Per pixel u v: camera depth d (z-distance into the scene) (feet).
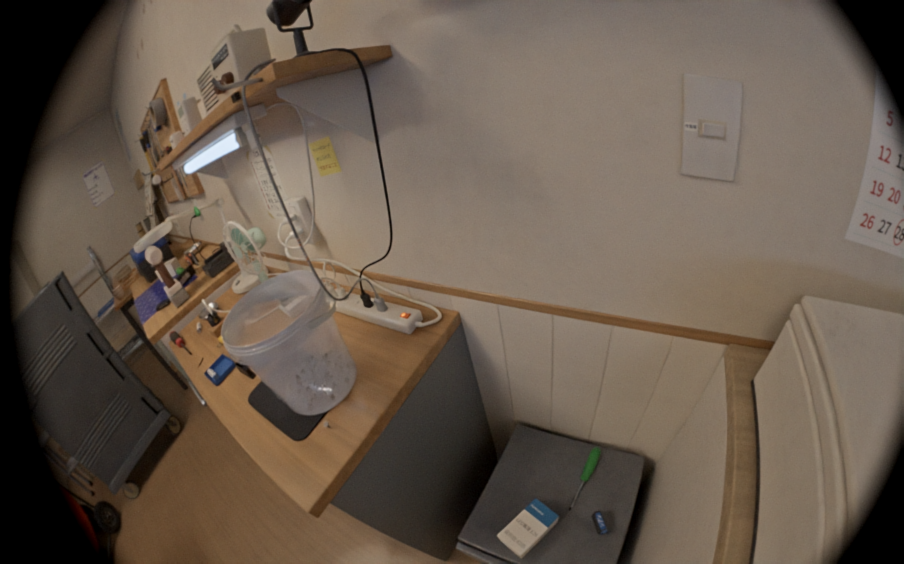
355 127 1.454
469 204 1.619
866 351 0.479
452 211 1.696
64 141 3.777
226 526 2.969
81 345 2.560
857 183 0.595
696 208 1.087
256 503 3.352
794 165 0.756
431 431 2.059
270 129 1.971
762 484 0.686
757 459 0.795
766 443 0.772
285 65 0.845
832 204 0.715
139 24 1.944
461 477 2.658
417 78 1.305
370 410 1.611
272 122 1.916
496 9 0.971
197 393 2.266
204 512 3.097
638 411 1.938
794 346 0.757
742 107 0.771
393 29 1.183
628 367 1.753
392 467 1.704
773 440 0.730
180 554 2.373
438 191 1.657
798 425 0.603
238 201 2.887
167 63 2.127
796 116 0.656
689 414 1.728
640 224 1.256
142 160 4.708
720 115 0.824
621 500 1.880
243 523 3.056
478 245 1.754
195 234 4.656
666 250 1.259
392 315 2.105
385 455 1.635
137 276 4.648
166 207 5.152
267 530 3.015
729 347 1.287
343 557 2.785
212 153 1.565
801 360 0.697
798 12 0.419
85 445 2.244
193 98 1.424
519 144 1.306
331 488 1.274
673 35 0.755
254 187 2.547
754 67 0.659
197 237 4.673
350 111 1.400
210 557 2.487
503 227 1.609
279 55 1.518
